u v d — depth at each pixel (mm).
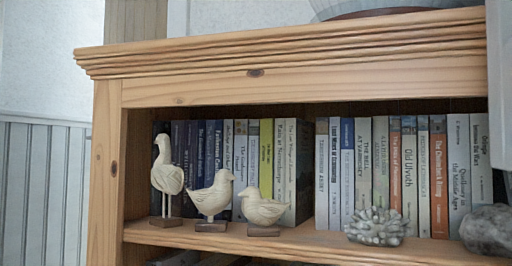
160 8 1144
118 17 1519
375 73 528
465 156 612
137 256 772
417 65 510
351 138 672
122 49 640
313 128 849
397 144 647
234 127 760
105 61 661
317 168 689
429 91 503
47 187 1637
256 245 589
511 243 491
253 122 743
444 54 495
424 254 523
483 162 602
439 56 498
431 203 623
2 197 1451
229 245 604
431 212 622
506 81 294
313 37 535
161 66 634
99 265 662
